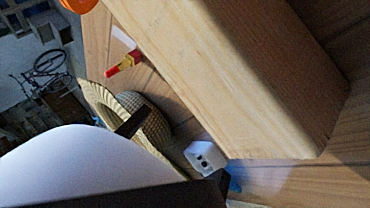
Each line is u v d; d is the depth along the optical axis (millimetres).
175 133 485
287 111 122
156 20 152
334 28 149
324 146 126
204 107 174
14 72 3611
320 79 145
